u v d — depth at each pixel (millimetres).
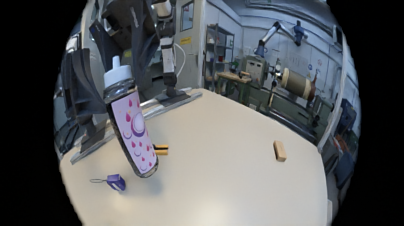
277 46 2251
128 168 227
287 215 126
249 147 355
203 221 158
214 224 152
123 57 2066
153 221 134
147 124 424
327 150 497
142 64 114
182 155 313
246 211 172
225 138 393
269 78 2587
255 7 2069
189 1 899
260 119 529
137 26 68
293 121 1486
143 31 91
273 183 223
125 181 189
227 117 522
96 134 247
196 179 249
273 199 182
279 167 267
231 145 363
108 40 69
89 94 67
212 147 352
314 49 1222
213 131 424
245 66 1621
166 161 285
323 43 804
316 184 149
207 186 234
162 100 546
